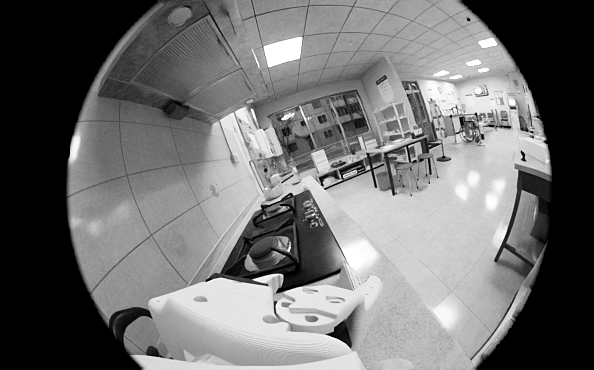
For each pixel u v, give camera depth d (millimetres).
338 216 513
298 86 2983
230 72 427
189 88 364
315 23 982
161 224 288
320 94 3436
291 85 2801
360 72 2917
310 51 1653
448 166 1984
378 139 3965
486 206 773
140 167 239
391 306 160
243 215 920
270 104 3352
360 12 759
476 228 713
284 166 3843
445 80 3524
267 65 1702
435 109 1953
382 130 3787
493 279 263
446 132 4081
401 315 136
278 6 577
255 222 691
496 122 2168
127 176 181
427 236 1055
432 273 714
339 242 378
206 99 525
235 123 1445
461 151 2238
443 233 960
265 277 87
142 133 244
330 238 398
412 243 1091
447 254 757
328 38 1364
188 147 537
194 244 408
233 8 119
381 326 135
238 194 977
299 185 1239
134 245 160
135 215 193
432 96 3725
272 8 587
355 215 2003
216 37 202
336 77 3011
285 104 3406
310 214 562
